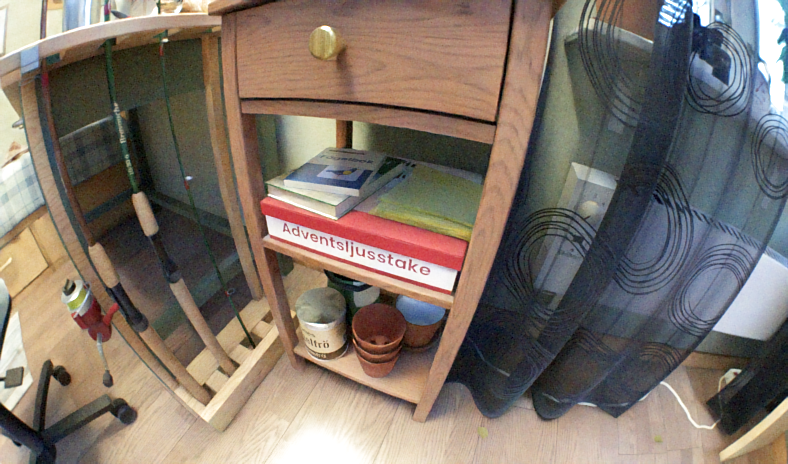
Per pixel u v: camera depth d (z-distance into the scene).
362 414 0.529
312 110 0.256
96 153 0.784
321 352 0.510
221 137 0.455
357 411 0.534
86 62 0.198
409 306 0.610
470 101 0.199
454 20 0.171
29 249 0.512
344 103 0.242
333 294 0.524
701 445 0.290
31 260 0.524
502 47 0.169
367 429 0.500
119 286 0.269
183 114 0.816
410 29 0.185
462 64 0.187
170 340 0.599
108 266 0.249
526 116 0.188
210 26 0.276
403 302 0.593
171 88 0.370
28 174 0.460
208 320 0.685
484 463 0.433
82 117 0.228
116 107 0.223
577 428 0.471
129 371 0.480
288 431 0.473
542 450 0.441
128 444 0.323
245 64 0.249
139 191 0.288
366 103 0.247
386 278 0.339
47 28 0.490
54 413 0.256
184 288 0.381
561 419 0.499
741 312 0.317
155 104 0.857
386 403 0.556
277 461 0.412
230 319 0.702
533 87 0.176
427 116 0.222
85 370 0.418
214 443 0.410
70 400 0.321
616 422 0.459
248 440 0.437
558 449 0.436
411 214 0.329
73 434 0.253
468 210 0.349
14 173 0.386
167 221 1.084
